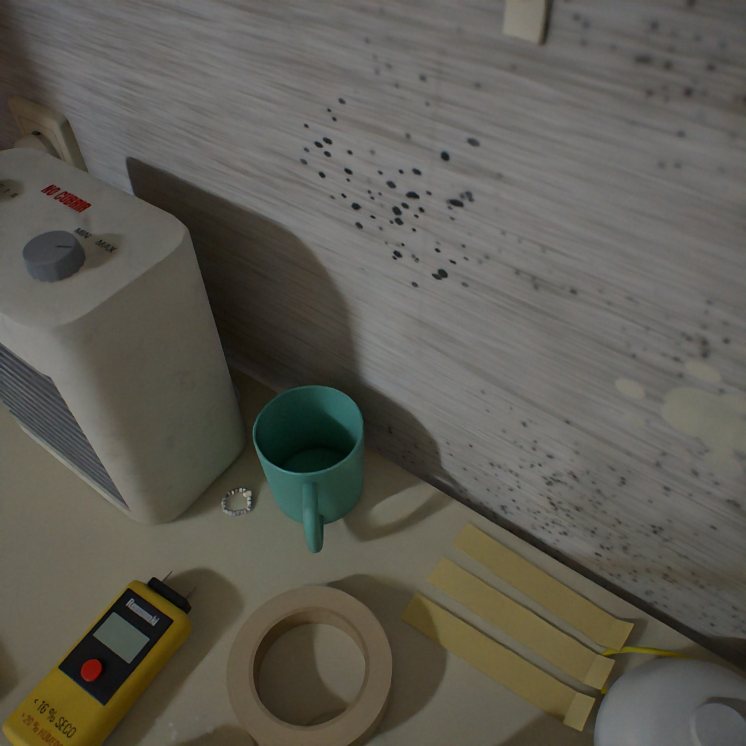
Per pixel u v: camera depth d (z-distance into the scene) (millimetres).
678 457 388
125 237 419
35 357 391
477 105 321
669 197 291
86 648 456
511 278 380
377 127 369
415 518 547
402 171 379
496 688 459
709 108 258
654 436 389
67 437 491
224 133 456
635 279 329
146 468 484
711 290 307
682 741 383
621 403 389
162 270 408
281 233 490
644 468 412
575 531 502
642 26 254
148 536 543
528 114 308
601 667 460
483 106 320
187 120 472
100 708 431
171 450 496
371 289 467
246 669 448
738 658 477
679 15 243
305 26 354
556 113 299
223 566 524
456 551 527
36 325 372
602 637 478
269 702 457
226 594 509
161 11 415
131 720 452
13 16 525
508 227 358
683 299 320
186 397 482
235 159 467
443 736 440
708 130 263
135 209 438
